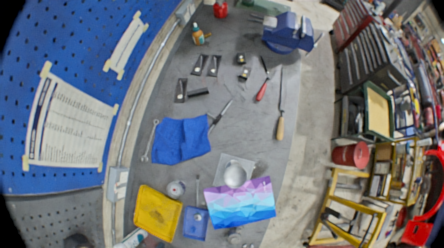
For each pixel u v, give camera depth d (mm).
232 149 634
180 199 590
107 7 213
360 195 1363
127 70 410
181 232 556
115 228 421
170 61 711
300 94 1634
